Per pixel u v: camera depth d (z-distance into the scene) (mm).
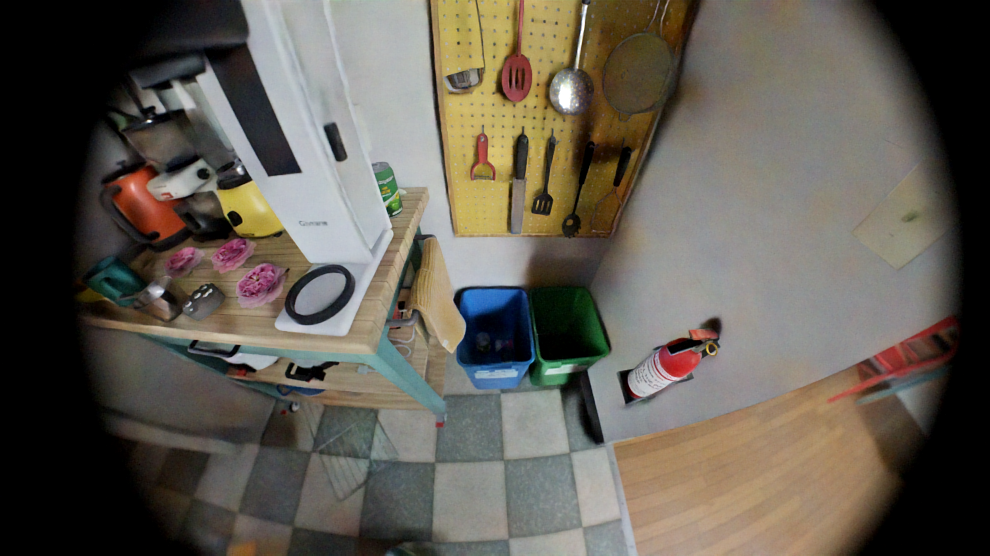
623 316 769
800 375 234
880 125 132
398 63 403
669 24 354
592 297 1035
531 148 567
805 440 832
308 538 542
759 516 633
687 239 481
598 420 914
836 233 196
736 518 646
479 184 629
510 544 638
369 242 348
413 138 532
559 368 865
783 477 727
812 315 227
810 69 188
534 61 416
